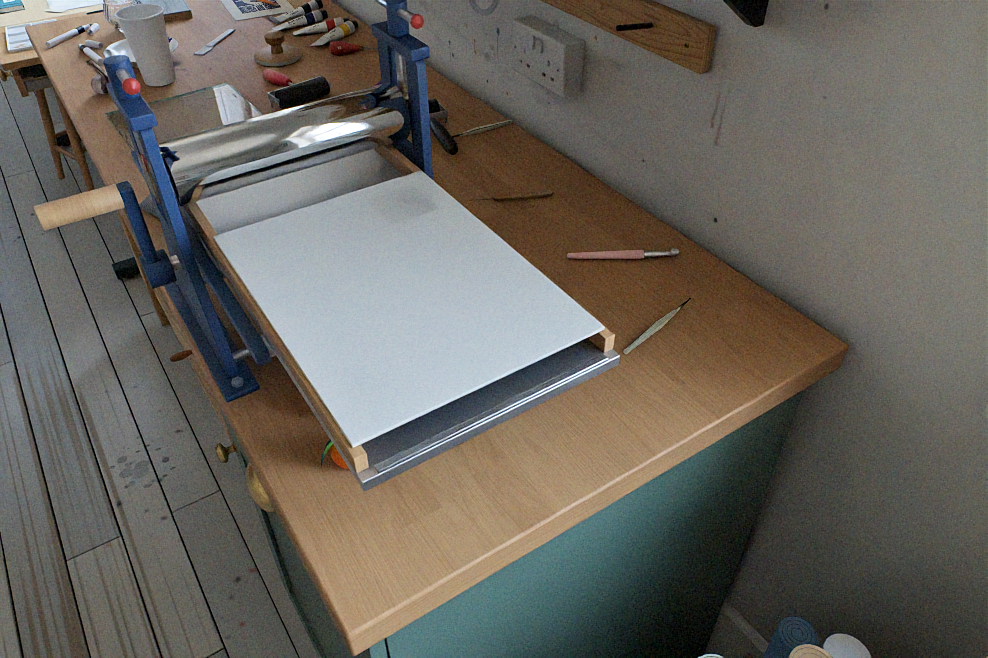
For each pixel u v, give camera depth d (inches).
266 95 58.67
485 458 31.55
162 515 71.69
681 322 38.00
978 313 31.69
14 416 81.36
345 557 28.08
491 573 29.04
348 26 67.46
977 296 31.46
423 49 33.17
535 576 33.26
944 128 30.06
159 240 43.82
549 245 43.15
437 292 28.32
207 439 78.74
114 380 85.39
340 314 27.39
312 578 28.38
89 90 59.61
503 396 25.44
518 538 28.72
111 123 55.22
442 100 57.76
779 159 37.42
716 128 40.14
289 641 62.31
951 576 37.92
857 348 37.64
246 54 64.97
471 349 25.93
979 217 30.19
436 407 24.03
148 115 28.34
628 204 46.38
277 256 30.13
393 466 23.19
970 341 32.45
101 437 79.05
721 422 33.19
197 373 76.01
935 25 28.92
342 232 31.38
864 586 43.44
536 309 27.53
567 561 34.26
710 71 39.06
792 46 34.48
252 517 71.45
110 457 77.03
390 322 27.04
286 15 71.04
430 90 59.14
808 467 43.72
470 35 57.51
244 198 35.11
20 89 82.35
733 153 39.78
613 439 32.28
